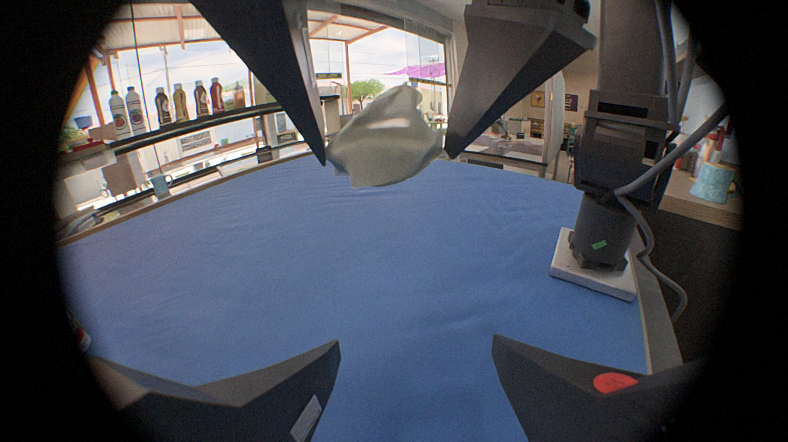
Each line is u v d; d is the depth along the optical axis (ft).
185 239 0.903
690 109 1.896
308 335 0.466
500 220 0.927
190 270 0.666
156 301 0.488
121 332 0.345
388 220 0.994
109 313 0.390
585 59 11.989
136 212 1.457
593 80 15.384
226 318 0.482
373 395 0.335
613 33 0.304
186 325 0.431
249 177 2.068
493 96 0.249
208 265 0.704
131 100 1.962
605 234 0.462
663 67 0.238
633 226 0.417
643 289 0.435
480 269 0.657
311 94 0.218
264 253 0.790
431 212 1.040
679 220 0.970
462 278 0.630
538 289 0.541
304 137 0.253
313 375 0.196
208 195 1.648
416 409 0.305
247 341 0.426
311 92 0.219
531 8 0.172
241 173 2.382
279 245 0.843
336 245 0.832
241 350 0.399
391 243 0.828
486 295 0.557
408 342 0.450
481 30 0.248
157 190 2.332
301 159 2.605
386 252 0.778
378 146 0.247
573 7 0.201
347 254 0.777
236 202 1.376
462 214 1.002
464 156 5.895
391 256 0.755
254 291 0.595
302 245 0.839
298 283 0.639
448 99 12.326
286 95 0.190
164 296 0.516
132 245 0.838
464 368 0.375
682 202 0.930
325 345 0.253
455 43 10.330
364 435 0.261
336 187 1.462
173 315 0.452
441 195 1.222
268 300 0.565
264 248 0.823
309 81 0.211
